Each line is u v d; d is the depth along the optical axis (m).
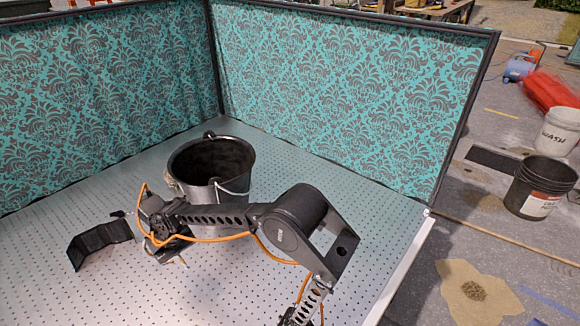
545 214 2.034
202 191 0.975
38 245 1.090
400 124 1.154
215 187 0.964
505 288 1.686
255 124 1.758
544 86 3.351
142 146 1.578
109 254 1.057
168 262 1.029
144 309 0.899
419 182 1.232
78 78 1.227
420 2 3.727
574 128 2.483
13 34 1.033
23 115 1.140
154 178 1.390
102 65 1.278
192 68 1.625
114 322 0.869
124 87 1.391
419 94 1.049
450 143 1.032
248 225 0.505
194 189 0.975
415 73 1.027
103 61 1.274
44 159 1.245
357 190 1.313
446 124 1.053
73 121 1.269
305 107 1.428
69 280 0.977
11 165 1.178
